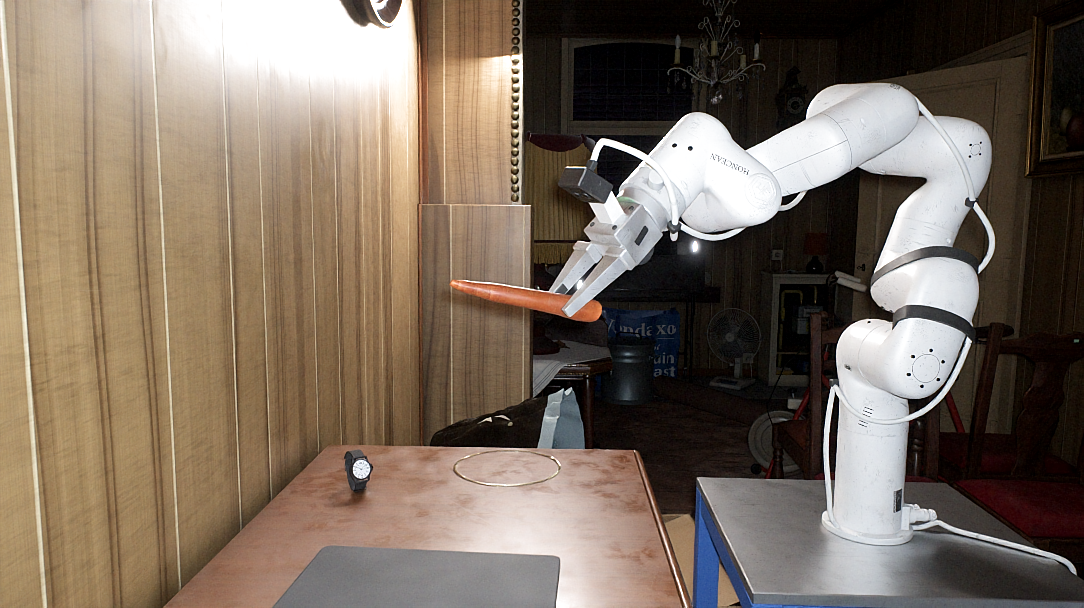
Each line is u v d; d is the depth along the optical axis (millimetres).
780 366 5983
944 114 3864
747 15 5334
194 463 817
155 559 739
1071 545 1976
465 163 2117
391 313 1773
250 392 964
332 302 1309
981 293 3748
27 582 560
